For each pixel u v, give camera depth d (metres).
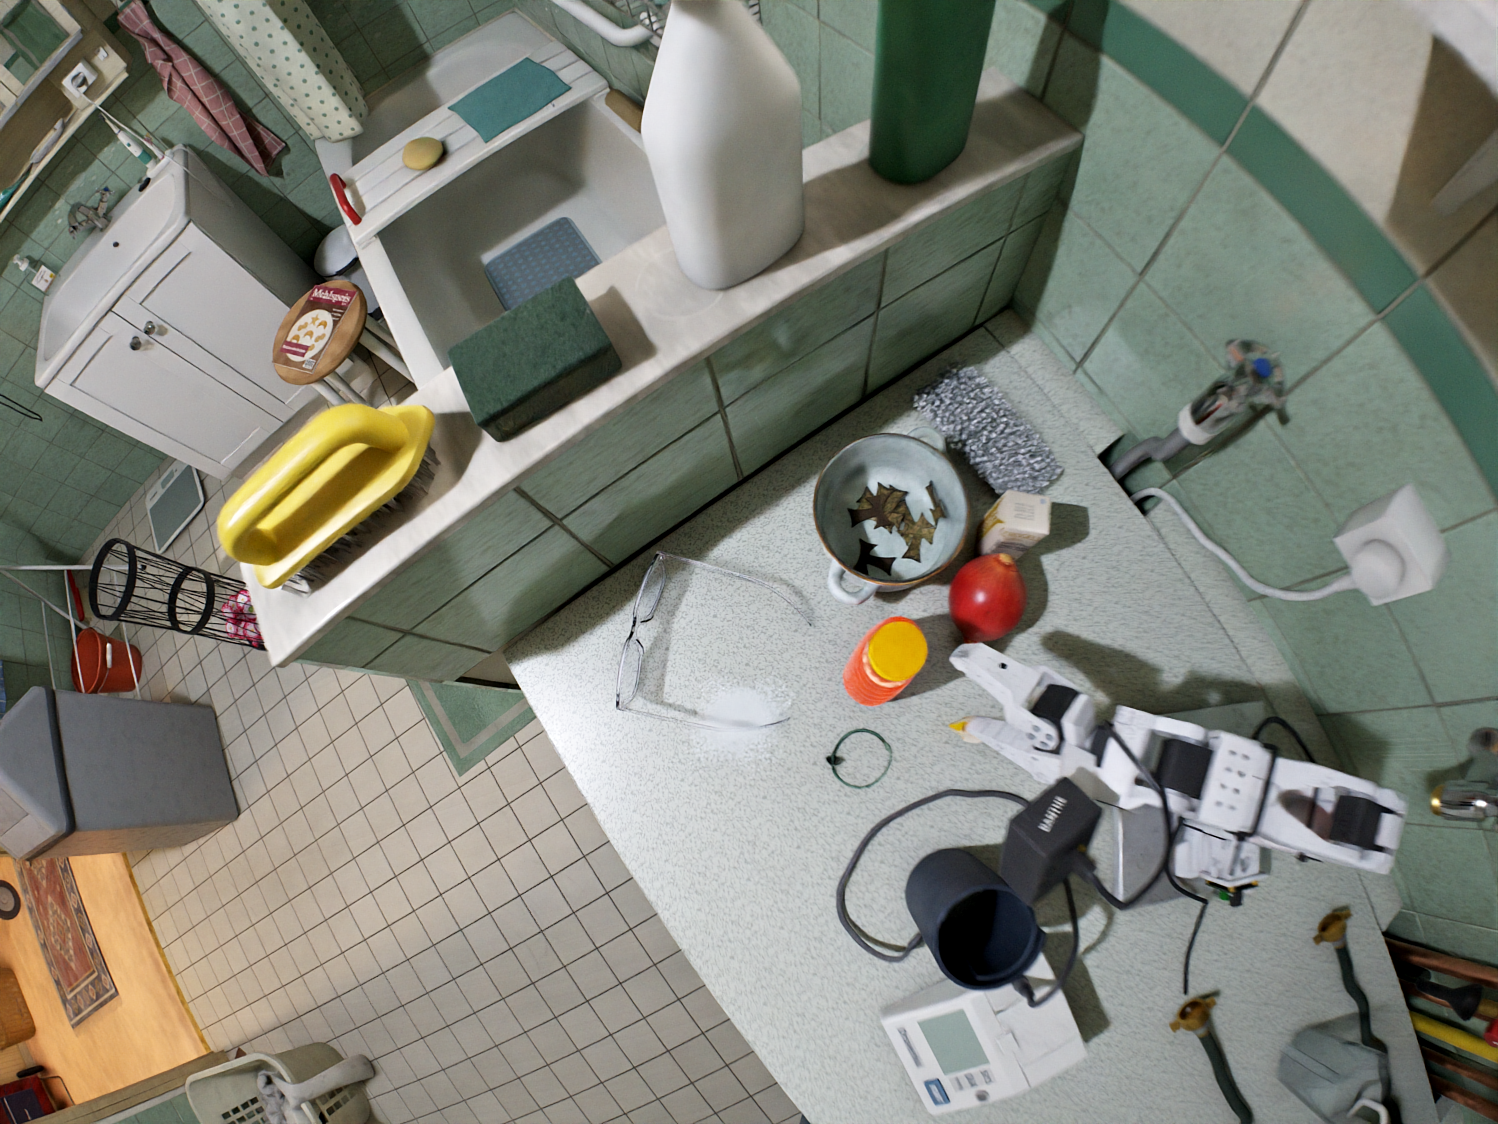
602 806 0.577
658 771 0.579
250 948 1.443
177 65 0.922
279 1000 1.398
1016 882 0.331
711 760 0.577
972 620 0.524
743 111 0.275
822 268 0.397
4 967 1.495
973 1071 0.440
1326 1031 0.417
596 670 0.608
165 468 1.881
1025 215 0.483
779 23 0.630
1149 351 0.499
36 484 1.487
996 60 0.426
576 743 0.594
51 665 1.422
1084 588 0.572
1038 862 0.298
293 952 1.430
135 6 0.721
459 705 1.538
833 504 0.608
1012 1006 0.442
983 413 0.603
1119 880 0.492
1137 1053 0.458
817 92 0.677
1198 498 0.545
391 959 1.405
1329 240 0.274
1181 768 0.308
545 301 0.376
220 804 1.473
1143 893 0.275
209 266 1.154
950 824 0.539
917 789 0.550
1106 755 0.344
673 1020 1.311
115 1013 1.415
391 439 0.349
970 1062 0.442
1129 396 0.561
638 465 0.486
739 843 0.556
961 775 0.548
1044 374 0.626
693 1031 1.300
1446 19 0.064
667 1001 1.324
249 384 1.507
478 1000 1.362
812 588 0.603
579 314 0.370
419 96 1.439
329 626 0.387
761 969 0.527
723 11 0.228
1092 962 0.490
